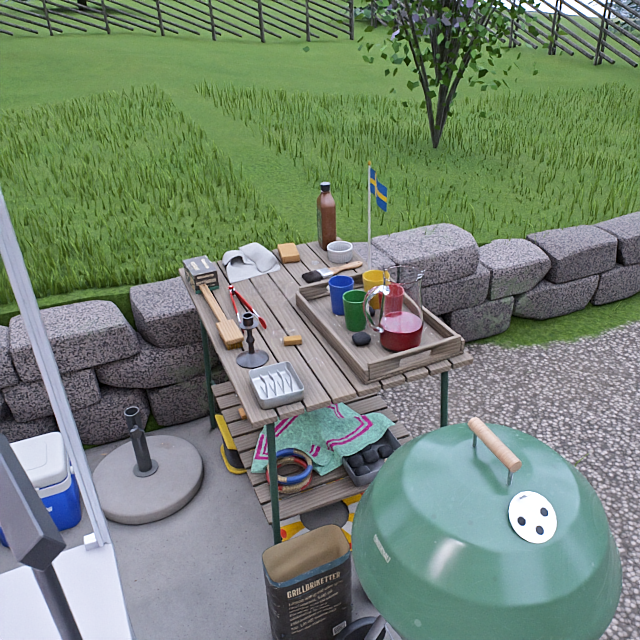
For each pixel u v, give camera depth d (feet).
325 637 5.493
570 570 3.146
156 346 7.774
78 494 7.189
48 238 9.436
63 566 3.177
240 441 6.737
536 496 3.261
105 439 7.967
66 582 3.095
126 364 7.638
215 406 8.401
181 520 6.906
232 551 6.524
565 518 3.257
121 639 2.826
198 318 7.666
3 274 8.258
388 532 3.431
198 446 7.936
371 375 5.040
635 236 10.178
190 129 15.339
